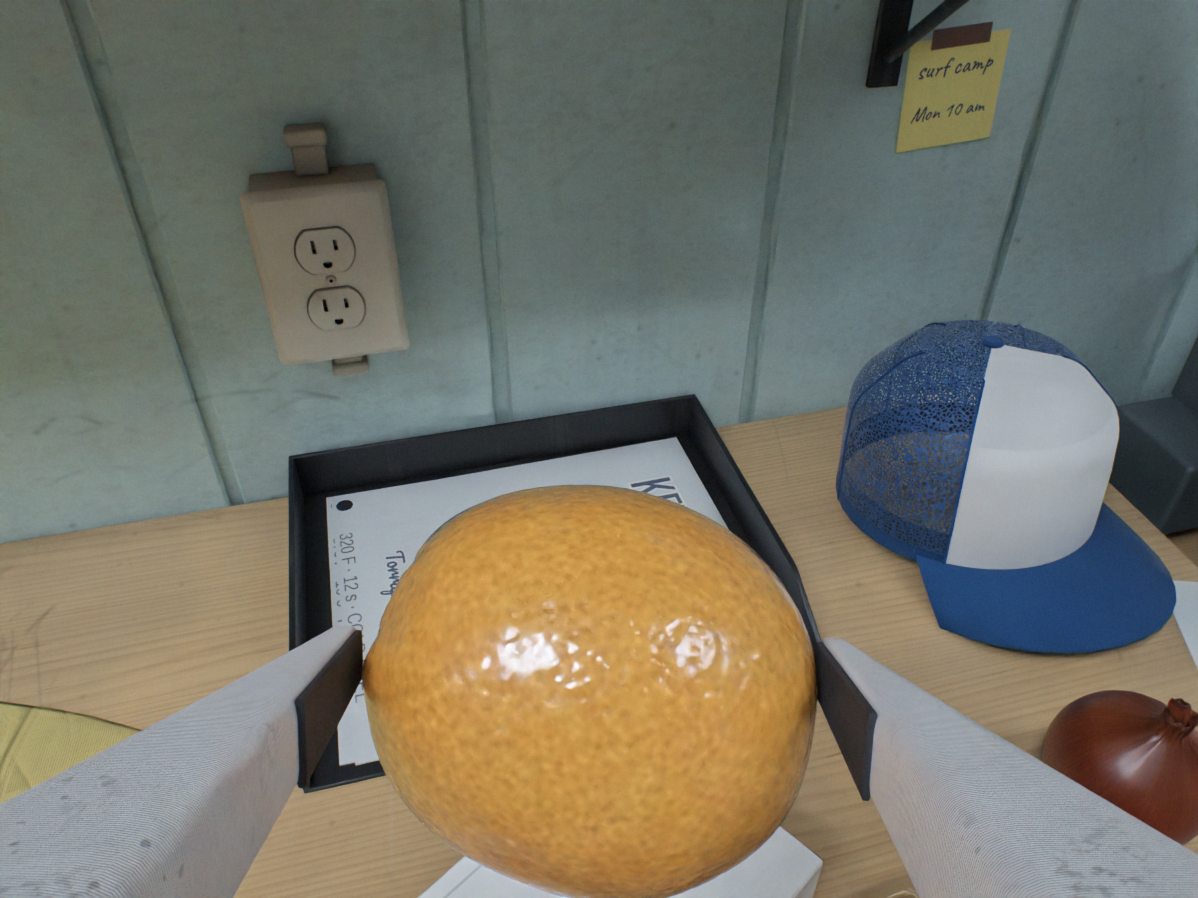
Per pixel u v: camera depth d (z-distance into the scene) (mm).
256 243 538
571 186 608
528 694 130
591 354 693
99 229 544
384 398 668
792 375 759
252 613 602
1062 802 100
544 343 676
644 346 702
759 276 699
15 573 627
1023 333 640
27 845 85
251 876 466
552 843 134
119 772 100
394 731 140
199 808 96
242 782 106
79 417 613
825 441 752
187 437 643
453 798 136
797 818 495
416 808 144
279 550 648
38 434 612
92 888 79
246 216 528
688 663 133
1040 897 83
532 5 534
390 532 656
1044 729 540
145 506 668
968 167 682
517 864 139
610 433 731
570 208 617
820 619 604
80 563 635
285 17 504
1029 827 95
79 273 556
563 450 729
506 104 564
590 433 725
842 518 681
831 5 581
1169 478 787
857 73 614
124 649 578
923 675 570
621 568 138
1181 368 887
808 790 508
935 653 583
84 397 605
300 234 540
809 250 689
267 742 115
